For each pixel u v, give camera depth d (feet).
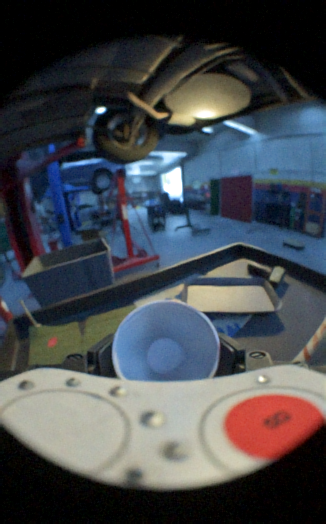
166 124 3.864
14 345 0.699
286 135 9.881
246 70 0.908
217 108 2.536
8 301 5.522
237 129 15.953
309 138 7.483
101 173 15.059
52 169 10.319
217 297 1.138
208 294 1.187
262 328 0.827
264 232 12.727
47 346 0.779
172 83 1.595
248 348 0.721
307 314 0.802
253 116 12.005
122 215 6.509
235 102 2.086
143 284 1.358
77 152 13.194
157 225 15.354
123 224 6.751
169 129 4.542
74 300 1.075
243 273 1.494
